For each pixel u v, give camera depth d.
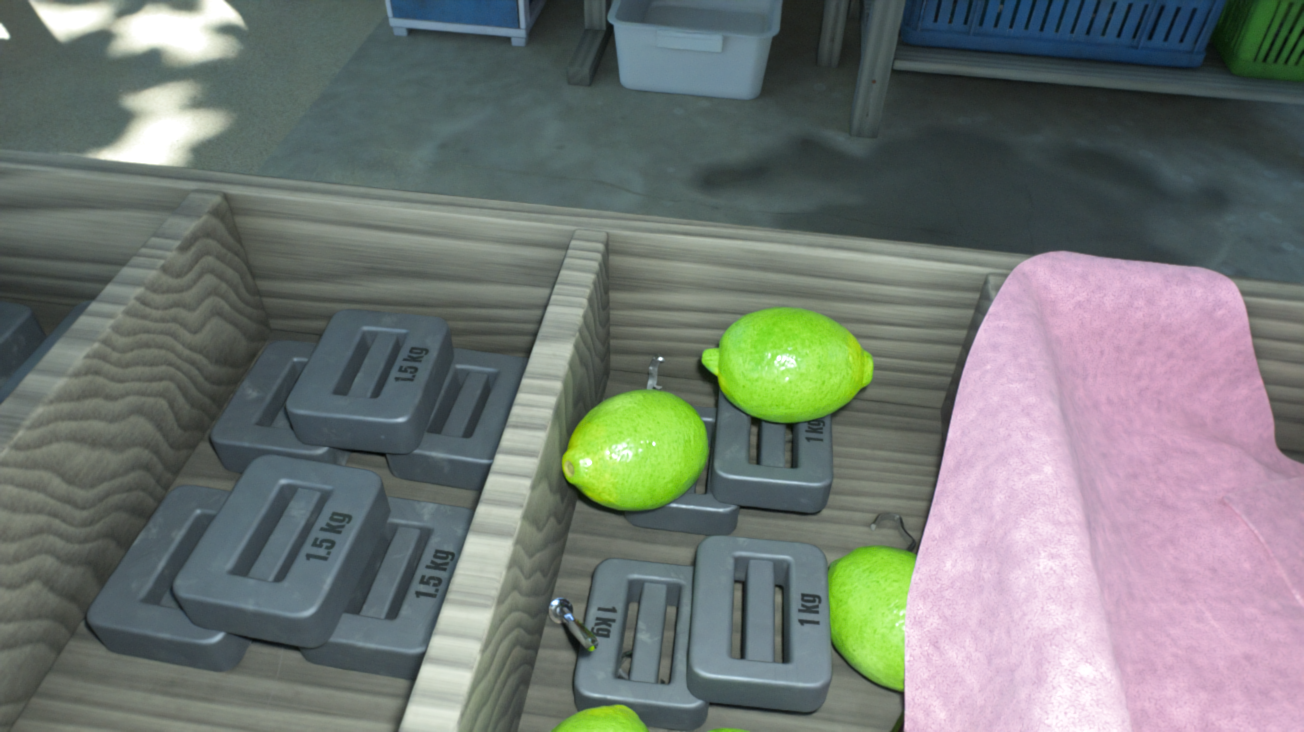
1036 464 0.402
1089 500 0.441
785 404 0.471
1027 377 0.439
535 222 0.528
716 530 0.504
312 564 0.426
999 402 0.435
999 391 0.440
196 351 0.534
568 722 0.381
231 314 0.565
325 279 0.581
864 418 0.574
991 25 1.595
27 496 0.417
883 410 0.580
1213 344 0.510
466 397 0.547
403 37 1.959
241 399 0.537
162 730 0.426
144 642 0.436
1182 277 0.496
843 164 1.639
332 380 0.510
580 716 0.384
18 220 0.585
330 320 0.546
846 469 0.545
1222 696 0.408
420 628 0.435
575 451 0.450
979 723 0.364
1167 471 0.499
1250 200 1.584
